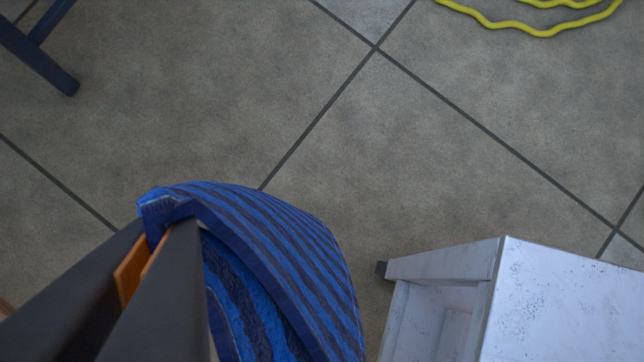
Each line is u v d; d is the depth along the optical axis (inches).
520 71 44.63
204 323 4.03
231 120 42.88
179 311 3.89
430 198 42.62
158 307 3.95
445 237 42.19
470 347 17.71
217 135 42.64
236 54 43.76
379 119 43.44
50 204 41.22
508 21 44.69
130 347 3.49
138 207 6.19
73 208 41.25
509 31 45.15
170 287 4.23
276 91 43.42
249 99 43.22
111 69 43.10
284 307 6.85
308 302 8.14
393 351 32.75
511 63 44.70
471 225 42.43
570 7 45.50
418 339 32.43
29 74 42.74
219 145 42.52
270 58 43.83
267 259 7.11
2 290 40.06
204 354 3.62
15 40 33.24
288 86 43.53
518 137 43.73
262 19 44.32
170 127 42.57
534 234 42.54
